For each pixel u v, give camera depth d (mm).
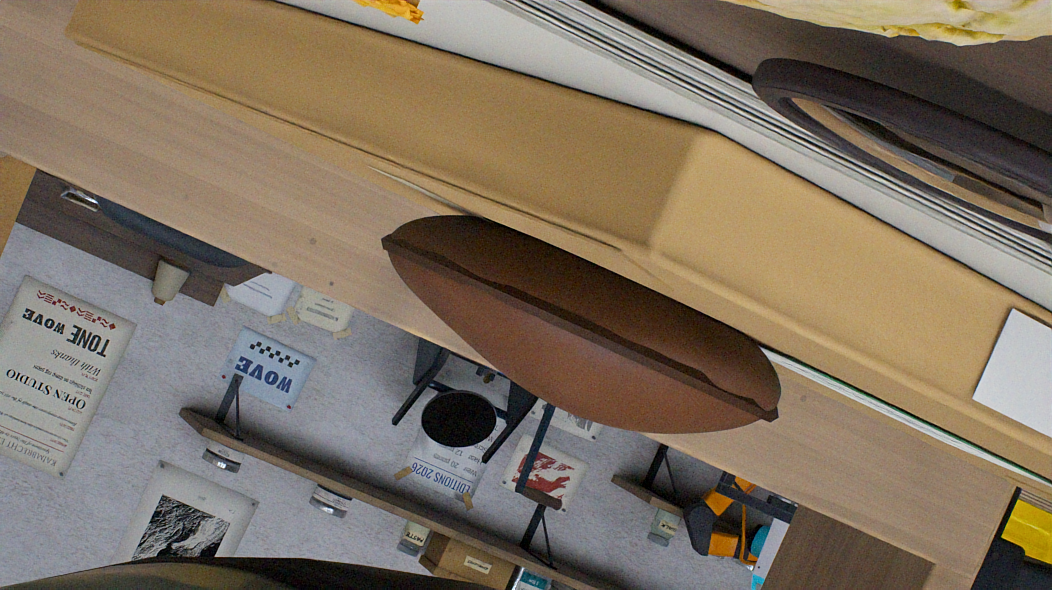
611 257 484
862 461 1032
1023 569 1342
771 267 458
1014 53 296
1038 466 598
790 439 1019
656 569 6682
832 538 1141
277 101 572
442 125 513
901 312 476
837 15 221
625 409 580
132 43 645
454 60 518
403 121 525
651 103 449
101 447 6134
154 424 6170
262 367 6238
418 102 523
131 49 644
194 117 919
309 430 6305
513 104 496
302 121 559
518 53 466
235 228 930
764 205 454
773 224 456
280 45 579
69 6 898
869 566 1104
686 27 395
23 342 6031
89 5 672
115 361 6113
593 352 567
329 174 939
